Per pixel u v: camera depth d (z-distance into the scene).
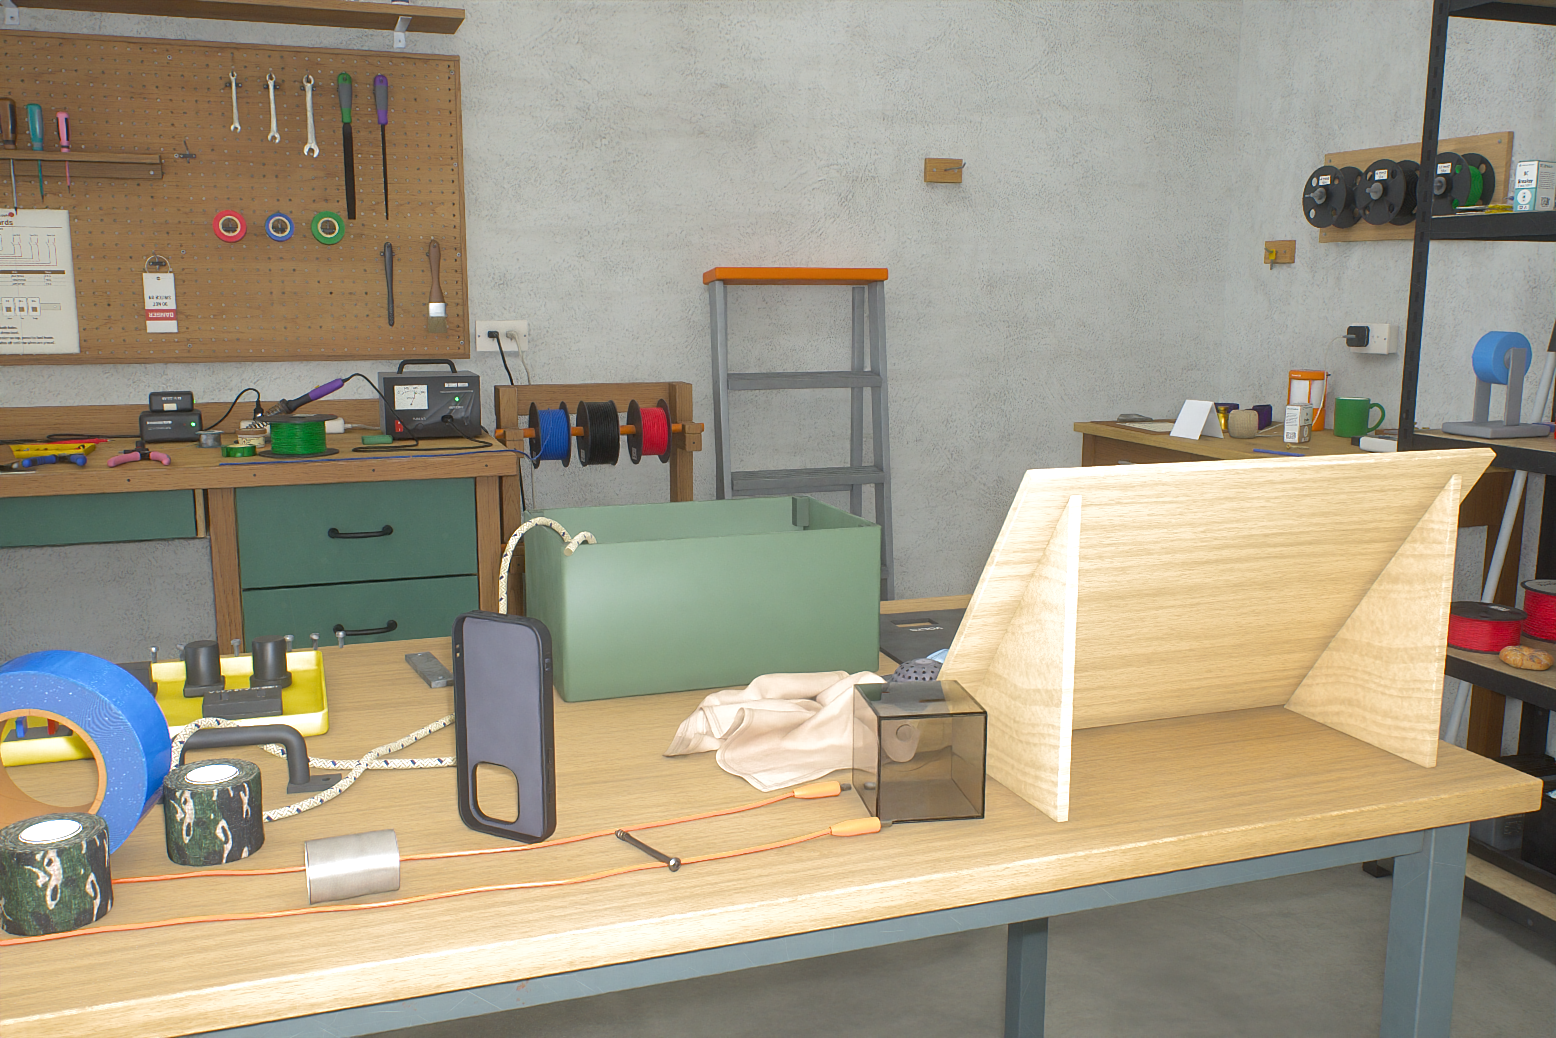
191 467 2.460
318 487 2.583
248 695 1.115
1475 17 2.591
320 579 2.612
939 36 3.437
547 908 0.794
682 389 3.184
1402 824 0.966
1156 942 2.541
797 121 3.349
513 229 3.162
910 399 3.575
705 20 3.232
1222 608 1.045
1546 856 2.579
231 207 2.932
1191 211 3.771
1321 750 1.069
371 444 2.817
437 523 2.670
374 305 3.064
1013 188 3.576
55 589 2.959
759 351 3.413
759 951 0.853
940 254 3.536
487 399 3.205
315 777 0.989
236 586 2.562
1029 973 1.644
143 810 0.836
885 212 3.466
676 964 0.835
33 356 2.851
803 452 3.498
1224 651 1.092
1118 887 0.940
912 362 3.560
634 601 1.186
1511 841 2.706
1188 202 3.763
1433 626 1.016
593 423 3.029
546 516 1.346
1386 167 3.145
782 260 3.394
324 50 2.940
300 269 2.999
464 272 3.114
